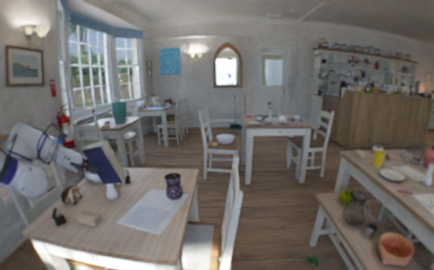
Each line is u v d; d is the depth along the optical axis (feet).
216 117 17.665
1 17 3.594
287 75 16.320
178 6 12.035
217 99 17.213
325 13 12.343
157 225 2.455
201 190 7.919
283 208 6.565
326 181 8.090
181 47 16.065
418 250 3.793
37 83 5.302
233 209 2.342
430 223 1.906
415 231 2.205
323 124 8.392
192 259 2.997
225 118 17.654
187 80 16.854
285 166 9.774
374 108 10.953
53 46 5.914
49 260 2.199
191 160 10.843
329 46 15.339
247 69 16.367
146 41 15.049
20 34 4.393
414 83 14.703
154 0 10.581
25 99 4.946
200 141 13.989
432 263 3.251
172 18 14.685
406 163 3.729
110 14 9.523
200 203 7.059
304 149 7.694
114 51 12.652
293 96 16.802
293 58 15.874
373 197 6.544
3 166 1.290
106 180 2.546
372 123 11.237
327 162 9.955
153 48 16.155
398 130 11.242
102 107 12.072
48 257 2.178
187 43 15.951
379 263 2.455
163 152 12.061
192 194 3.198
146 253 1.991
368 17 11.494
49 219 2.352
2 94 4.078
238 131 16.275
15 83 4.427
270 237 5.299
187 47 16.049
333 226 3.847
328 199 4.406
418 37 13.150
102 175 2.507
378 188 3.266
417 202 2.393
